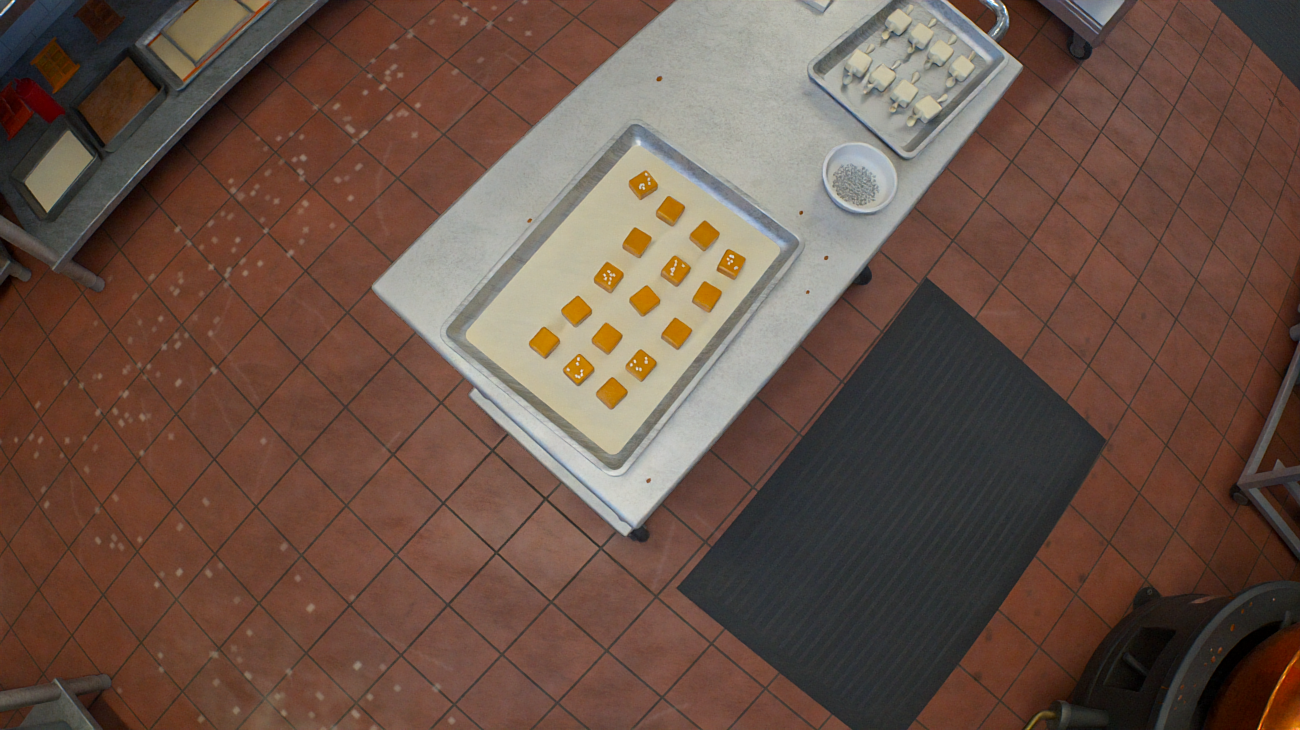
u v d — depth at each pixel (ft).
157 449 5.610
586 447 2.780
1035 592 5.447
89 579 5.369
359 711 5.228
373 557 5.474
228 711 5.191
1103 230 6.095
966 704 5.267
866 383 5.764
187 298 5.874
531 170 3.062
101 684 5.032
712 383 2.889
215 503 5.531
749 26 3.224
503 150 6.154
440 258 2.981
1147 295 5.976
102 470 5.562
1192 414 5.753
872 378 5.773
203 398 5.702
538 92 6.271
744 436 5.692
